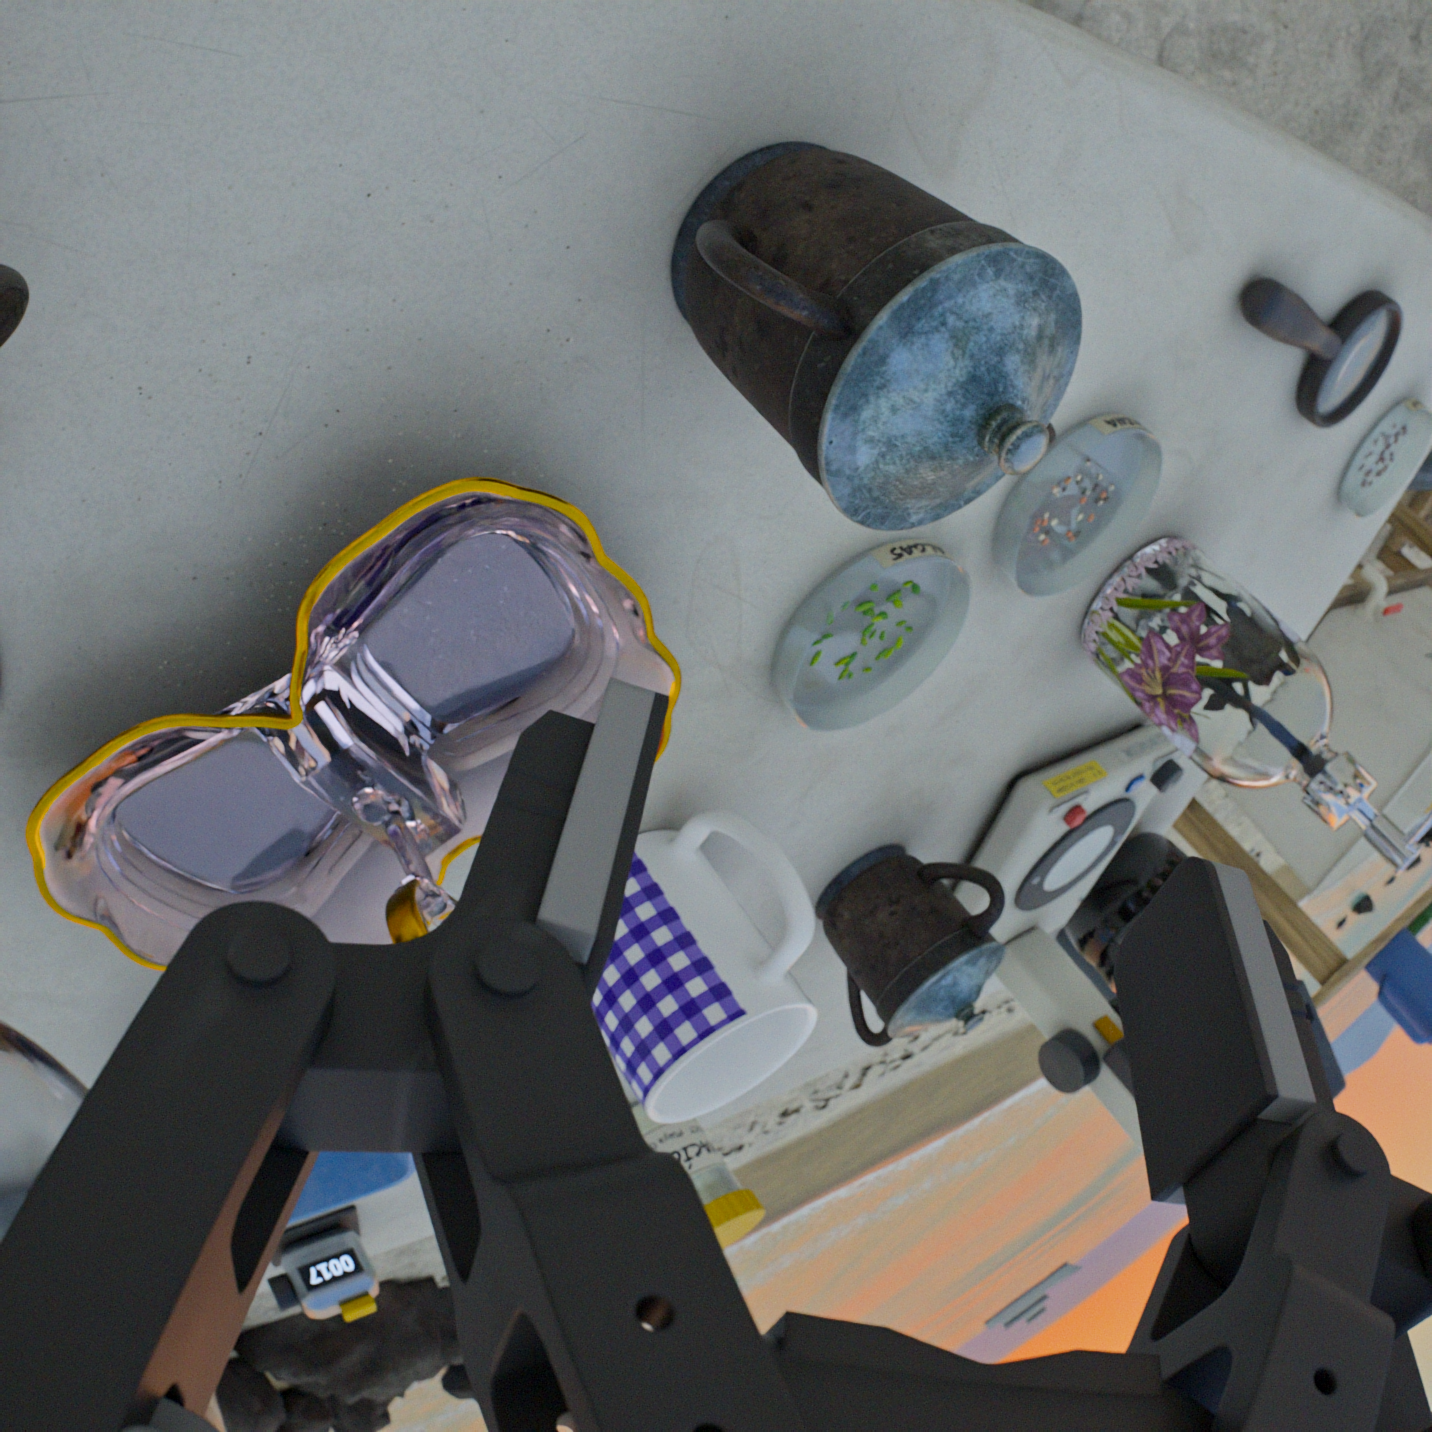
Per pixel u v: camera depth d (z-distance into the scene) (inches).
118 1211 2.26
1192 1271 4.09
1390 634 67.91
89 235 7.73
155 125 7.49
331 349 9.95
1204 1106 4.41
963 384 9.76
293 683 10.79
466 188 9.66
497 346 11.08
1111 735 28.98
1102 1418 2.75
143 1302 2.12
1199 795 156.93
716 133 10.79
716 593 15.83
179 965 2.89
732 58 10.26
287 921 3.17
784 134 11.26
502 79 9.09
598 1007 17.58
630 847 4.00
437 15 8.31
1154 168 14.94
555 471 12.67
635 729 4.51
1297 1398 2.70
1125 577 22.29
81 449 8.92
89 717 10.79
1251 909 4.95
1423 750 62.66
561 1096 3.07
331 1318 110.87
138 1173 2.37
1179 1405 2.86
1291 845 70.54
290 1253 21.29
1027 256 9.64
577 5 8.97
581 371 11.93
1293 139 16.81
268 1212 3.11
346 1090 3.14
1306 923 69.96
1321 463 25.64
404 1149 3.45
